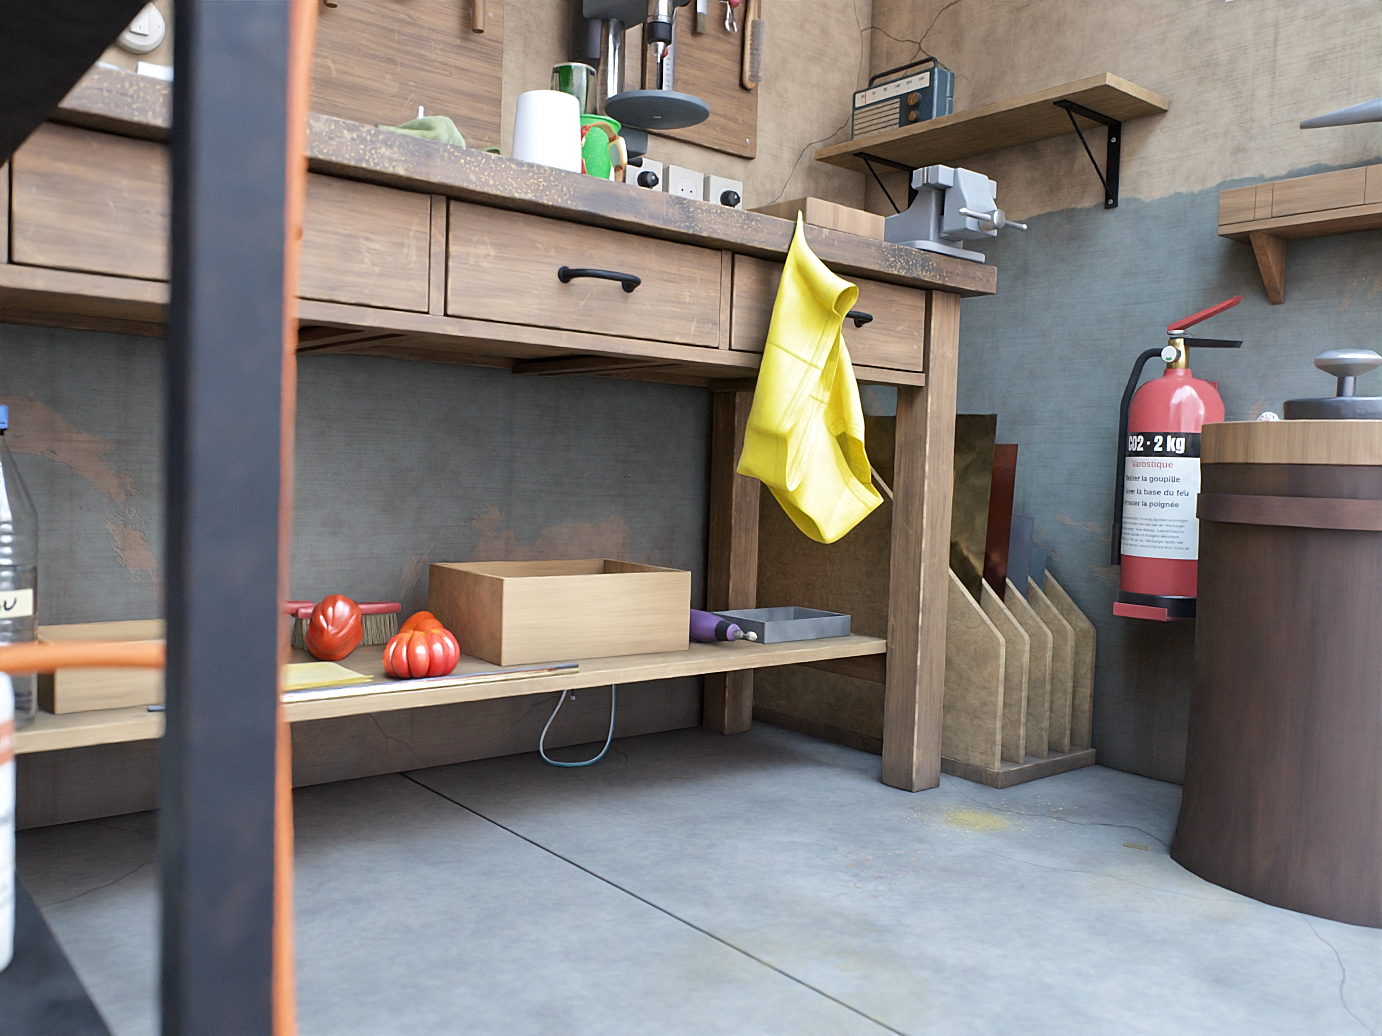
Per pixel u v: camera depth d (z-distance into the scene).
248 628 0.415
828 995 1.135
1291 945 1.291
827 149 2.331
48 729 1.124
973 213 1.688
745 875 1.458
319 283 1.200
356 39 1.758
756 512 2.237
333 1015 1.058
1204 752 1.522
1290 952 1.272
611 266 1.433
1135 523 1.848
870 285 1.736
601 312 1.427
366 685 1.366
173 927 0.415
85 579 1.576
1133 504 1.853
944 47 2.349
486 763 1.958
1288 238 1.807
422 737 1.913
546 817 1.670
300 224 1.184
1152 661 2.003
